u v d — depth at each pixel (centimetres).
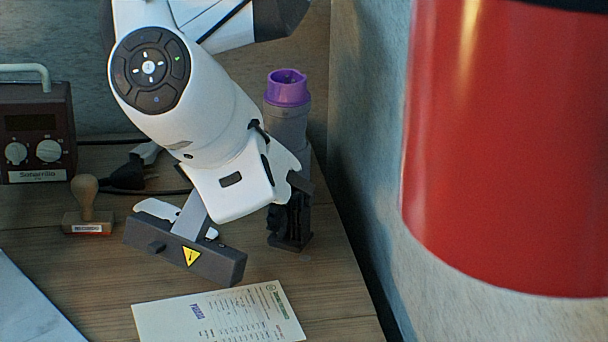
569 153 39.9
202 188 95.0
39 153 128.3
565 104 38.9
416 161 45.2
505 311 83.0
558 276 42.7
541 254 42.4
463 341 94.7
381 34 115.9
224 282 97.9
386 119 116.7
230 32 89.3
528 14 37.8
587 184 40.5
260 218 125.8
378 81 119.0
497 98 40.0
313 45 145.3
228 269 97.4
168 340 105.6
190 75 82.8
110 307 110.3
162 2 87.4
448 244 44.7
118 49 83.9
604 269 42.5
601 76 38.1
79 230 121.6
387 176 118.3
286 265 117.4
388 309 123.0
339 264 117.8
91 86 142.3
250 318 108.9
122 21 87.1
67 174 131.7
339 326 108.2
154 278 114.9
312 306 111.0
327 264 117.7
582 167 40.1
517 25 38.2
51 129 128.2
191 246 98.6
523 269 43.0
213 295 112.2
